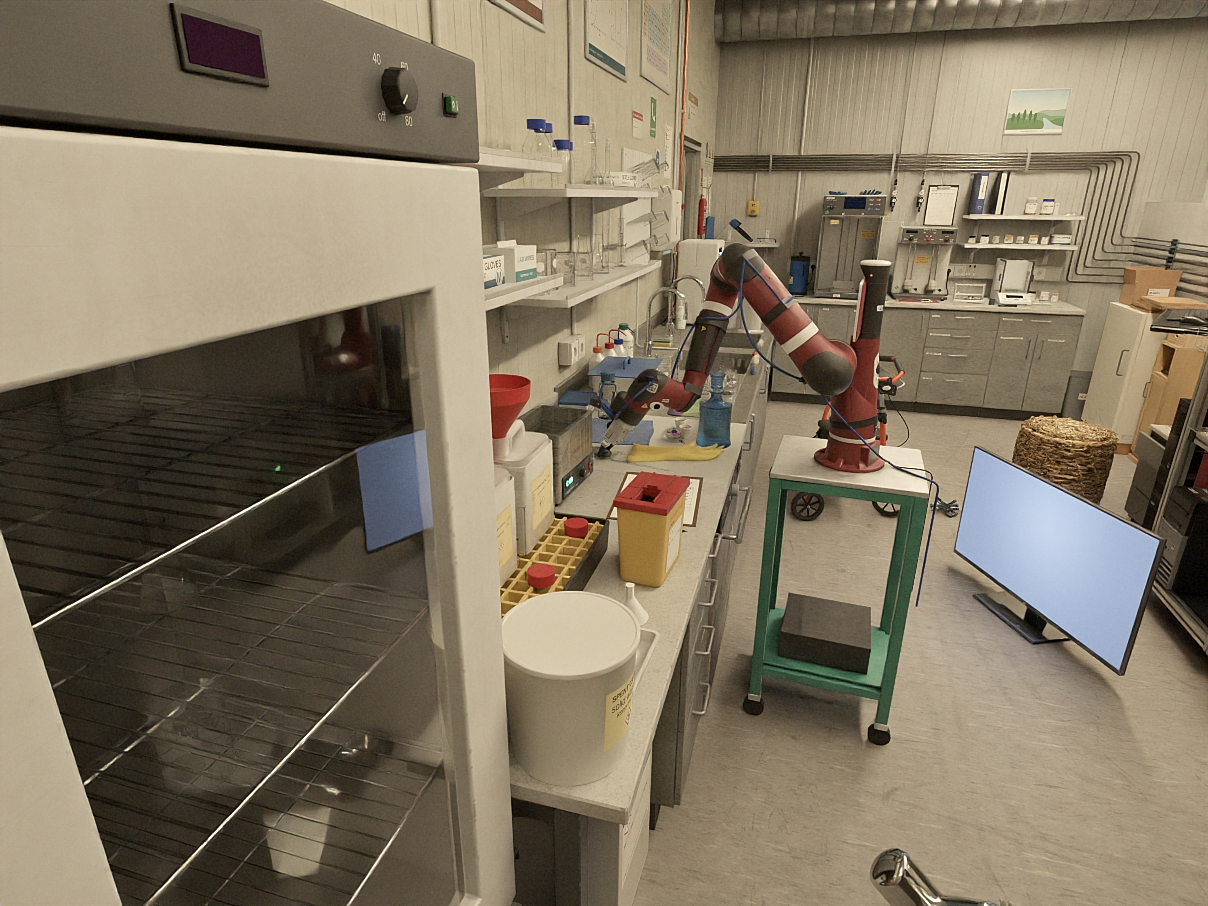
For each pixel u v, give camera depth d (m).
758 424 4.058
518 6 2.064
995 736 2.309
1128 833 1.958
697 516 1.805
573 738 0.942
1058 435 3.728
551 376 2.680
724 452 2.258
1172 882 1.818
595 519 1.619
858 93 5.729
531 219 2.335
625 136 3.345
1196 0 4.649
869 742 2.281
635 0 3.276
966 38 5.410
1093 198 5.491
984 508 3.152
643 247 3.870
